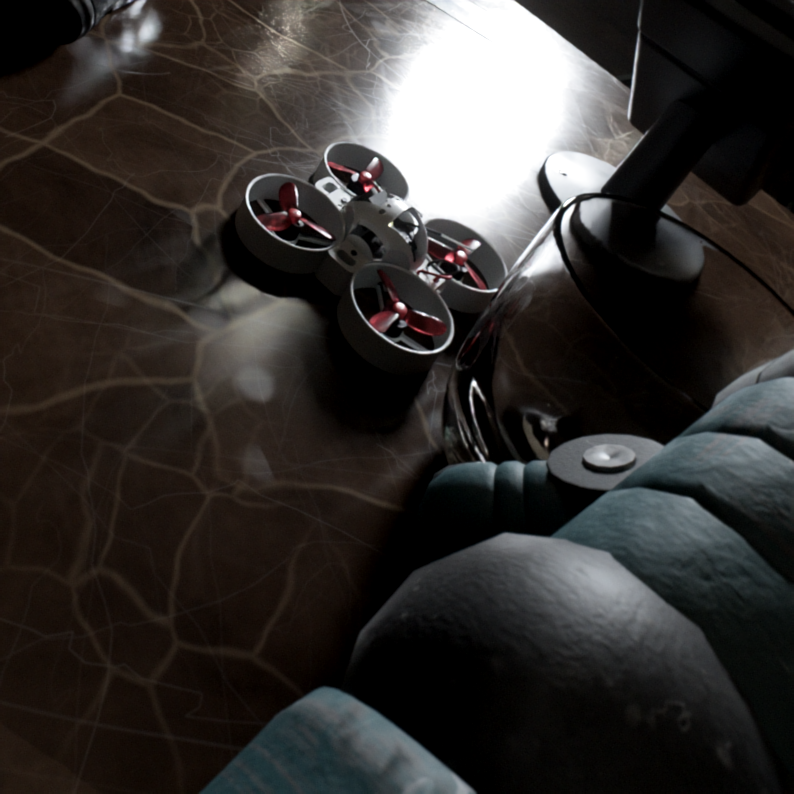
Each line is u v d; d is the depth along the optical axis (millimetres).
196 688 172
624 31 4094
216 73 385
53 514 189
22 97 308
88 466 202
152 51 376
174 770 159
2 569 175
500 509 89
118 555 188
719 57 348
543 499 89
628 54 3773
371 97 436
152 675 171
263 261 291
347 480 231
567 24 3739
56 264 249
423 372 280
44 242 254
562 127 518
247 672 179
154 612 181
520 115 505
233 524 206
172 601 184
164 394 228
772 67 321
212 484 212
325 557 209
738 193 435
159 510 200
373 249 305
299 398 248
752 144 382
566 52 652
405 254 301
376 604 205
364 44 489
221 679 176
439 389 277
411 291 305
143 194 293
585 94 589
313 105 401
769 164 395
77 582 179
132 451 210
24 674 161
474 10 634
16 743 152
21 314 229
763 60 323
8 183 268
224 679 176
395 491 235
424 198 375
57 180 280
